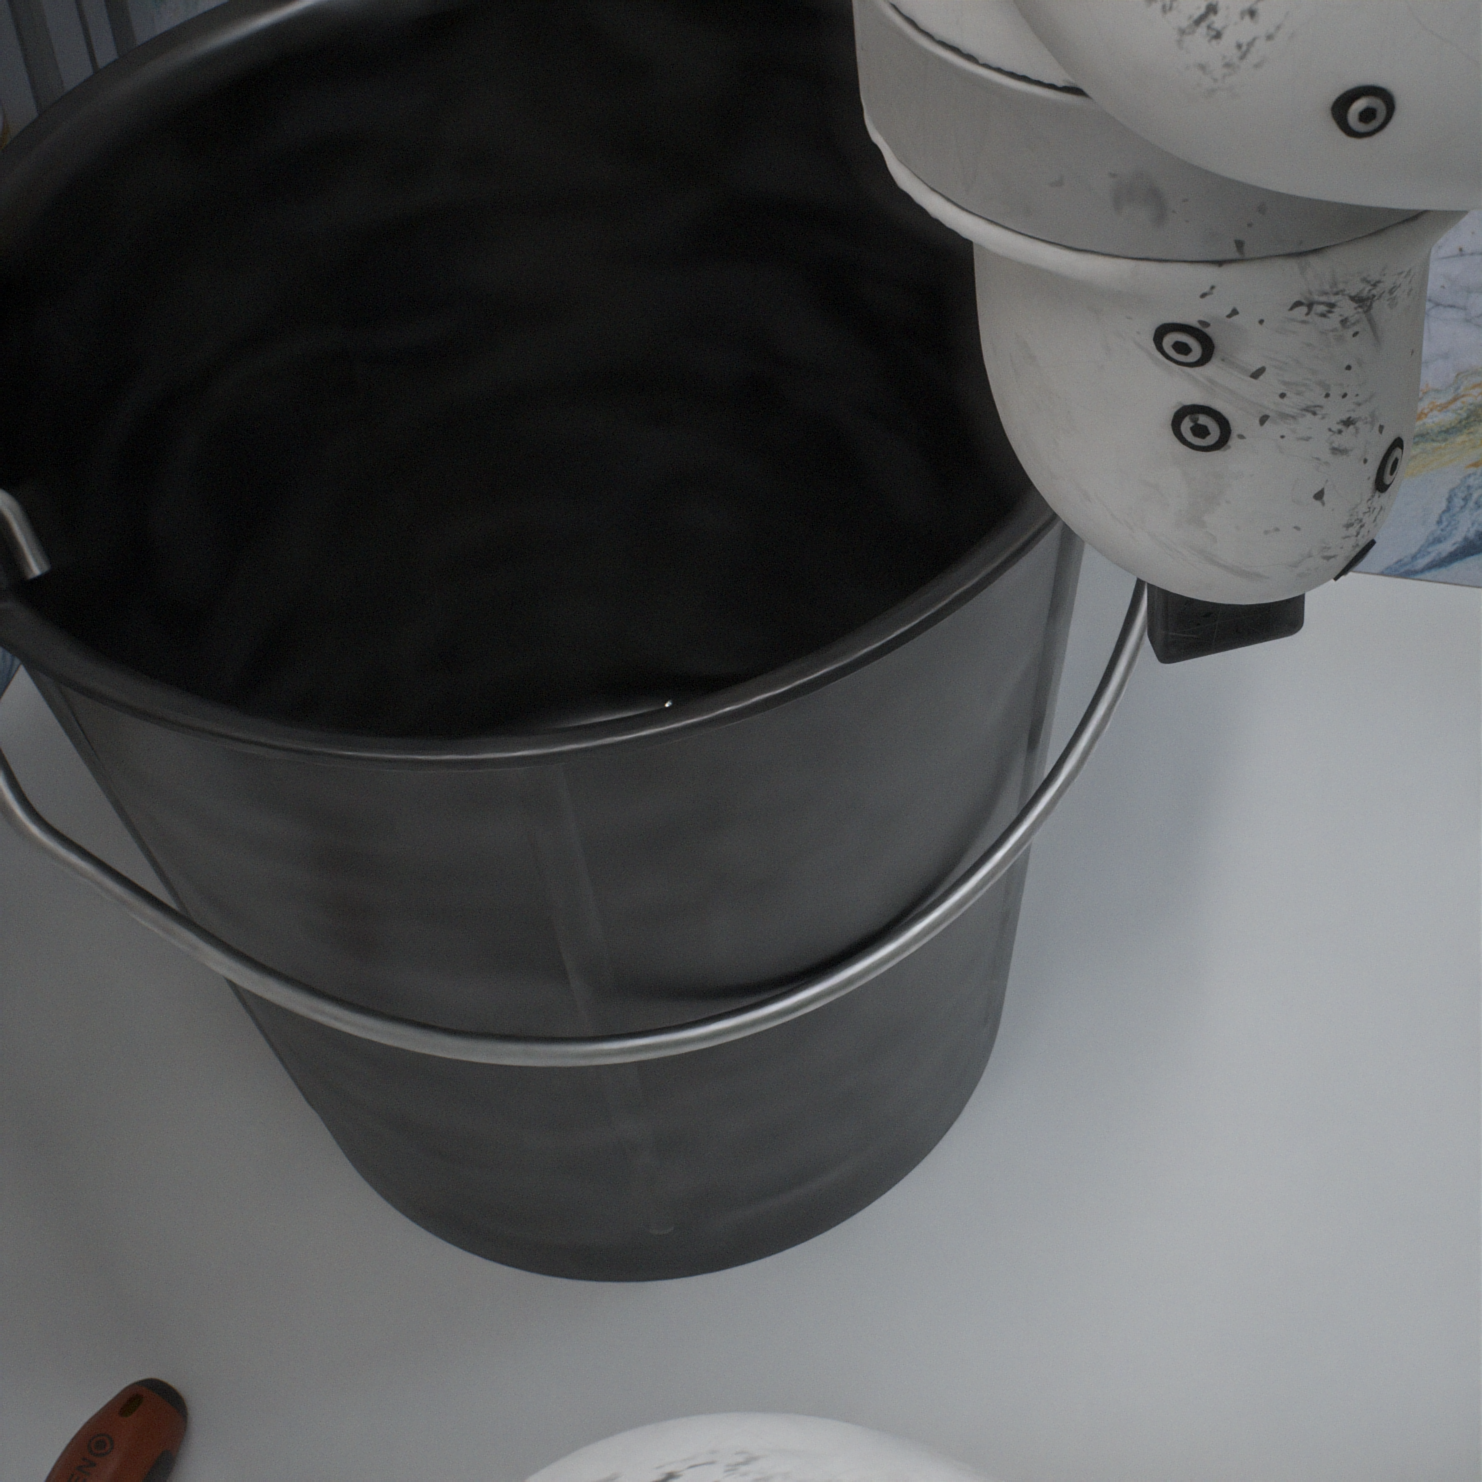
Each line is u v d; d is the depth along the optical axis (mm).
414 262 846
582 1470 275
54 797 943
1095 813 942
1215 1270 826
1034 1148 854
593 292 869
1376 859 929
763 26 813
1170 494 350
